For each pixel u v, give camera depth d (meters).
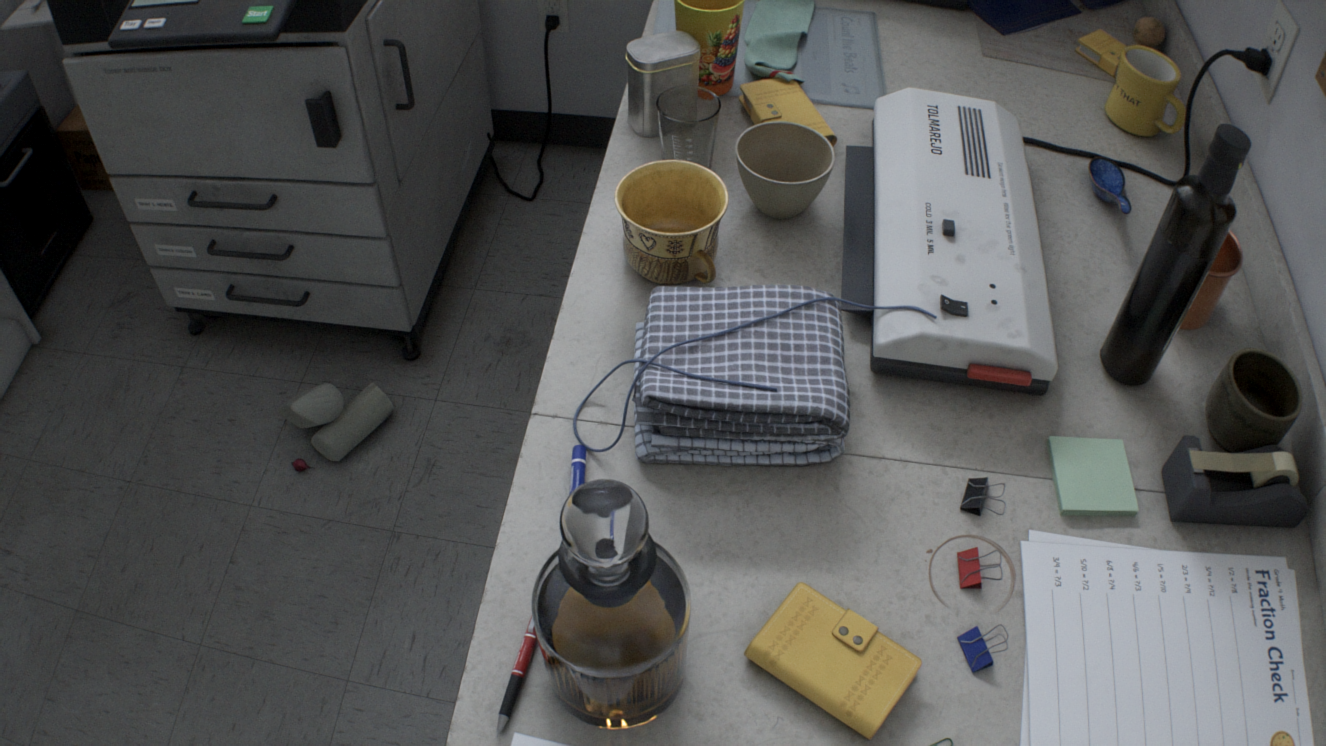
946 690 0.732
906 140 1.013
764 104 1.107
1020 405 0.892
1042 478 0.846
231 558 1.792
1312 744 0.680
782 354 0.835
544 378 0.906
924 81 1.187
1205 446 0.865
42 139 2.061
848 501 0.832
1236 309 0.971
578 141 2.466
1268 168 0.984
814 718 0.721
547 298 2.176
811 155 1.026
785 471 0.849
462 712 0.722
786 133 1.025
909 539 0.810
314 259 1.841
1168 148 1.134
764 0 1.272
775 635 0.740
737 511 0.826
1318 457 0.804
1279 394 0.846
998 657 0.747
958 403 0.892
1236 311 0.970
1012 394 0.899
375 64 1.572
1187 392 0.903
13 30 2.154
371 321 1.968
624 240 0.959
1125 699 0.718
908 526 0.818
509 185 2.394
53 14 1.422
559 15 2.168
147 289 2.207
